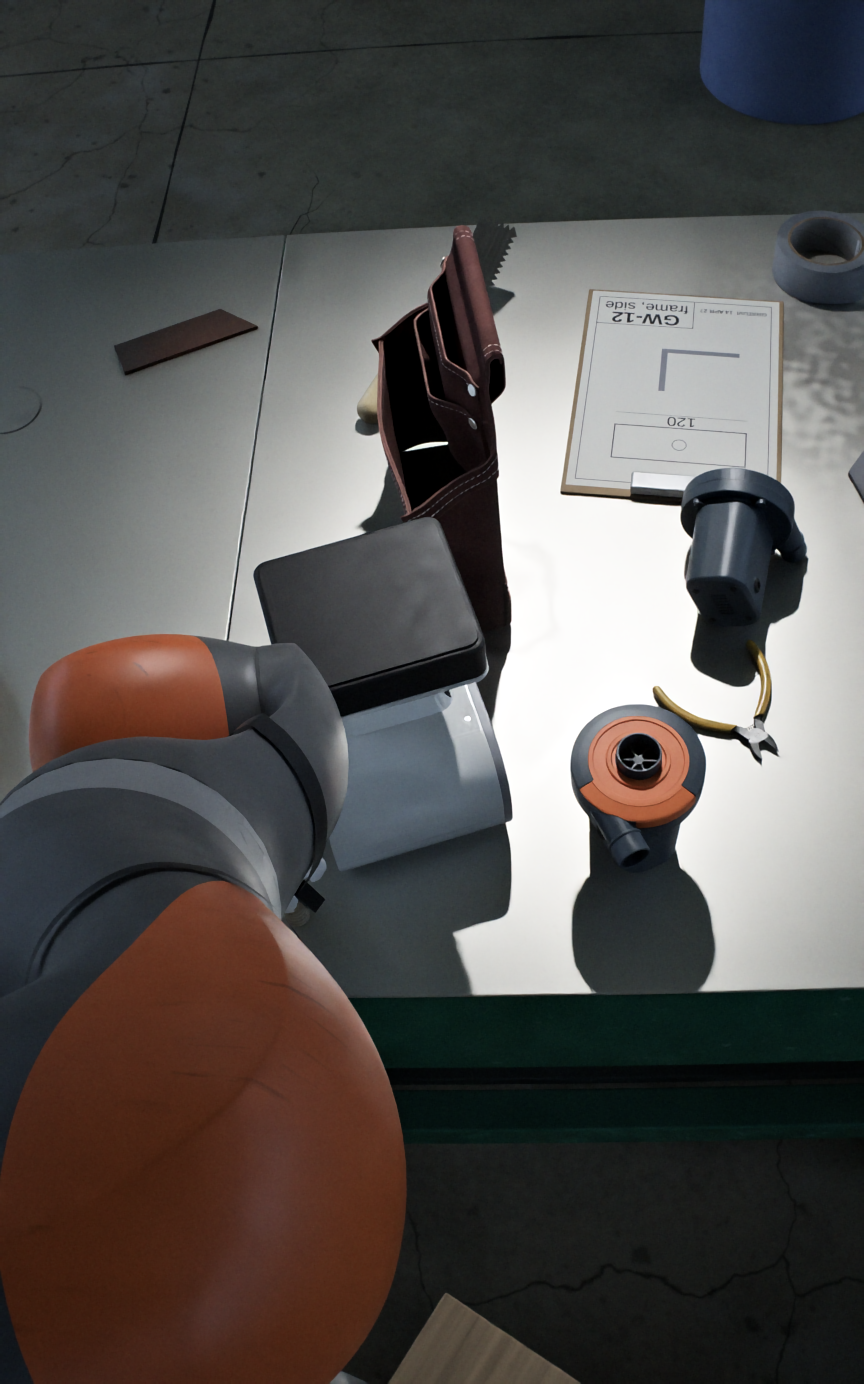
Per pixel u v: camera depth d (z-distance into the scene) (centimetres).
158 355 146.1
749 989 102.6
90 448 139.6
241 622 125.4
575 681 119.3
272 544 130.4
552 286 148.6
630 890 107.9
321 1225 30.9
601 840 110.5
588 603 123.9
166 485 135.8
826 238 147.7
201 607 126.7
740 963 103.9
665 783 99.8
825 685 117.3
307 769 62.1
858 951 103.7
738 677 118.4
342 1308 31.5
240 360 145.4
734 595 115.9
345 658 93.3
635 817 98.7
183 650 68.3
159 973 34.8
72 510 134.9
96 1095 30.5
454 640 93.4
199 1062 31.4
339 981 105.3
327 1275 30.9
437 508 108.7
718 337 141.8
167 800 50.5
